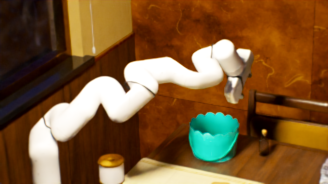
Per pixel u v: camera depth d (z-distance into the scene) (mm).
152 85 2750
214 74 2849
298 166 3142
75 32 3645
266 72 3814
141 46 4066
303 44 3679
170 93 4095
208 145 3154
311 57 3686
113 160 2720
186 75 2828
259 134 3466
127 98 2743
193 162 3194
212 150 3162
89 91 2797
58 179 2896
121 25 3949
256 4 3707
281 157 3209
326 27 3601
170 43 3985
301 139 3386
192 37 3918
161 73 2819
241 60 2954
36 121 3400
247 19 3755
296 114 3827
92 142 3845
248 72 3058
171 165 3175
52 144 2829
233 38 3823
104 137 3941
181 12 3893
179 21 3916
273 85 3823
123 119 2781
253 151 3260
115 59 3919
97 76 3791
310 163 3160
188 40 3934
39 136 2847
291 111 3833
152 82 2749
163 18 3949
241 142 3332
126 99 2744
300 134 3378
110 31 3863
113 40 3902
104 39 3825
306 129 3358
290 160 3186
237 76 2990
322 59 3666
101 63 3806
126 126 4128
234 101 3003
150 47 4045
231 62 2904
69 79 3573
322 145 3358
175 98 4093
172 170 3140
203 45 3908
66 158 3659
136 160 4289
